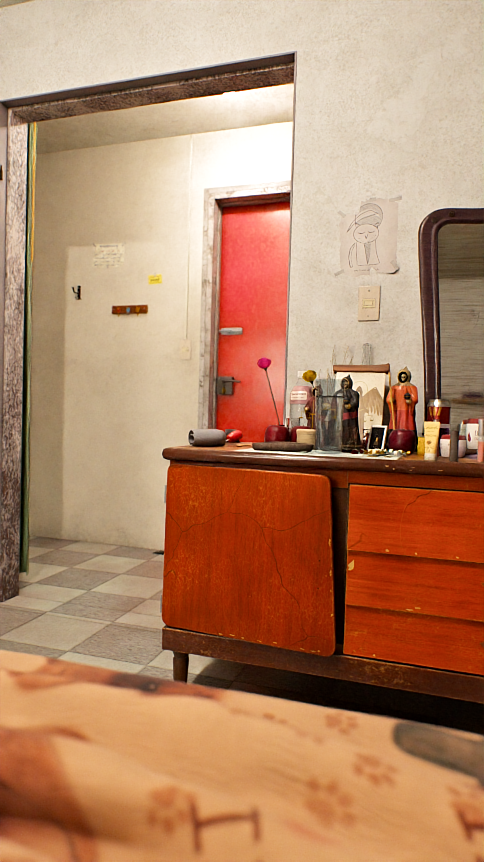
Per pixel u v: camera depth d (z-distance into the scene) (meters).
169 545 1.569
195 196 3.328
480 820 0.468
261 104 2.984
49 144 3.508
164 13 2.102
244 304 3.364
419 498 1.373
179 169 3.355
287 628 1.452
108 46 2.174
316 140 1.941
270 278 3.313
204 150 3.306
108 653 1.955
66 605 2.419
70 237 3.588
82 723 0.611
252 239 3.342
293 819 0.491
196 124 3.211
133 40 2.142
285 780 0.522
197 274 3.333
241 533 1.493
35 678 0.670
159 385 3.421
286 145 3.159
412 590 1.380
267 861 0.387
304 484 1.430
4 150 2.362
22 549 2.601
